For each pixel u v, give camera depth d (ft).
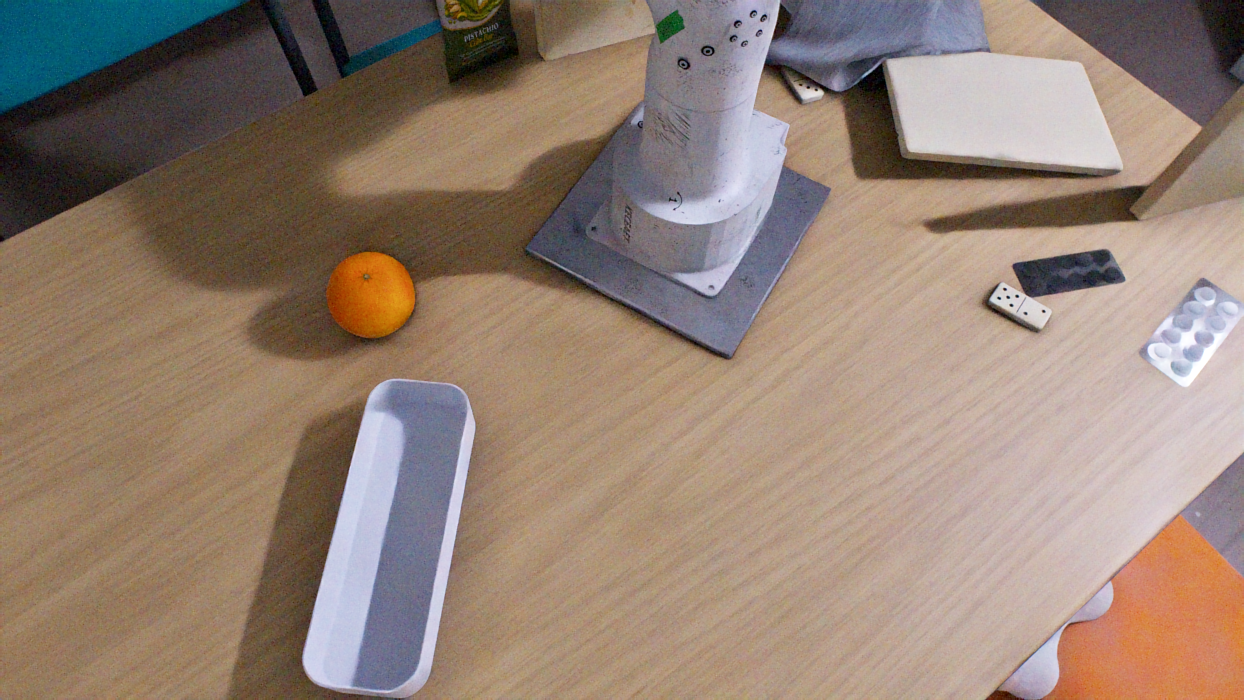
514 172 2.571
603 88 2.738
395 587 1.976
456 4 2.477
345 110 2.670
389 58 2.778
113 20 3.143
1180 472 2.170
